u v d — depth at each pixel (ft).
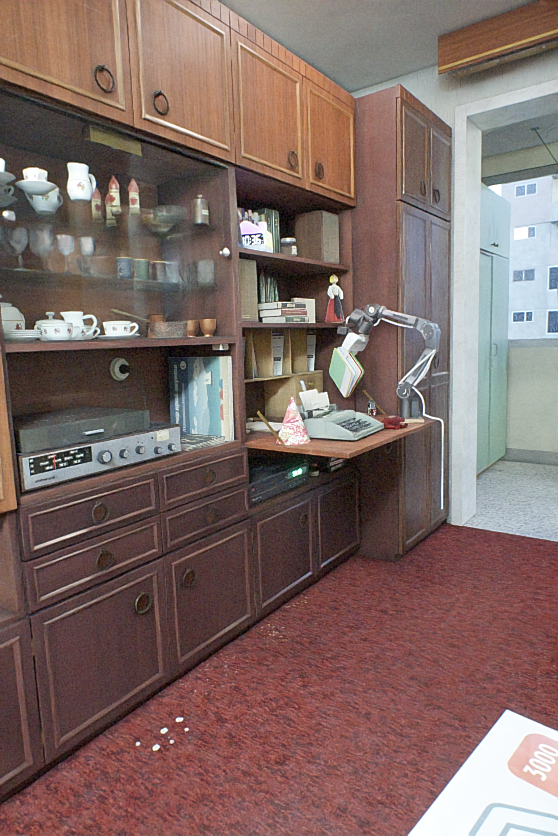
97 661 5.142
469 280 10.372
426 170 8.984
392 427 7.356
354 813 4.373
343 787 4.629
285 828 4.261
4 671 4.415
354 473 9.126
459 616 7.353
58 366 6.058
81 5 4.653
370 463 9.166
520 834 0.900
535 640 6.720
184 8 5.555
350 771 4.797
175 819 4.376
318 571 8.344
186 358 7.018
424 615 7.412
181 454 6.041
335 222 8.681
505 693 5.756
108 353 6.580
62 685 4.853
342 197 8.333
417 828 0.917
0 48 4.131
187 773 4.839
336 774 4.769
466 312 10.328
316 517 8.213
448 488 10.782
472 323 10.662
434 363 9.700
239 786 4.678
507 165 15.015
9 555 4.501
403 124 8.202
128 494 5.333
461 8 8.245
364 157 8.516
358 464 9.302
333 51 9.353
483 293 13.500
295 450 6.398
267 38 6.682
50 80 4.444
